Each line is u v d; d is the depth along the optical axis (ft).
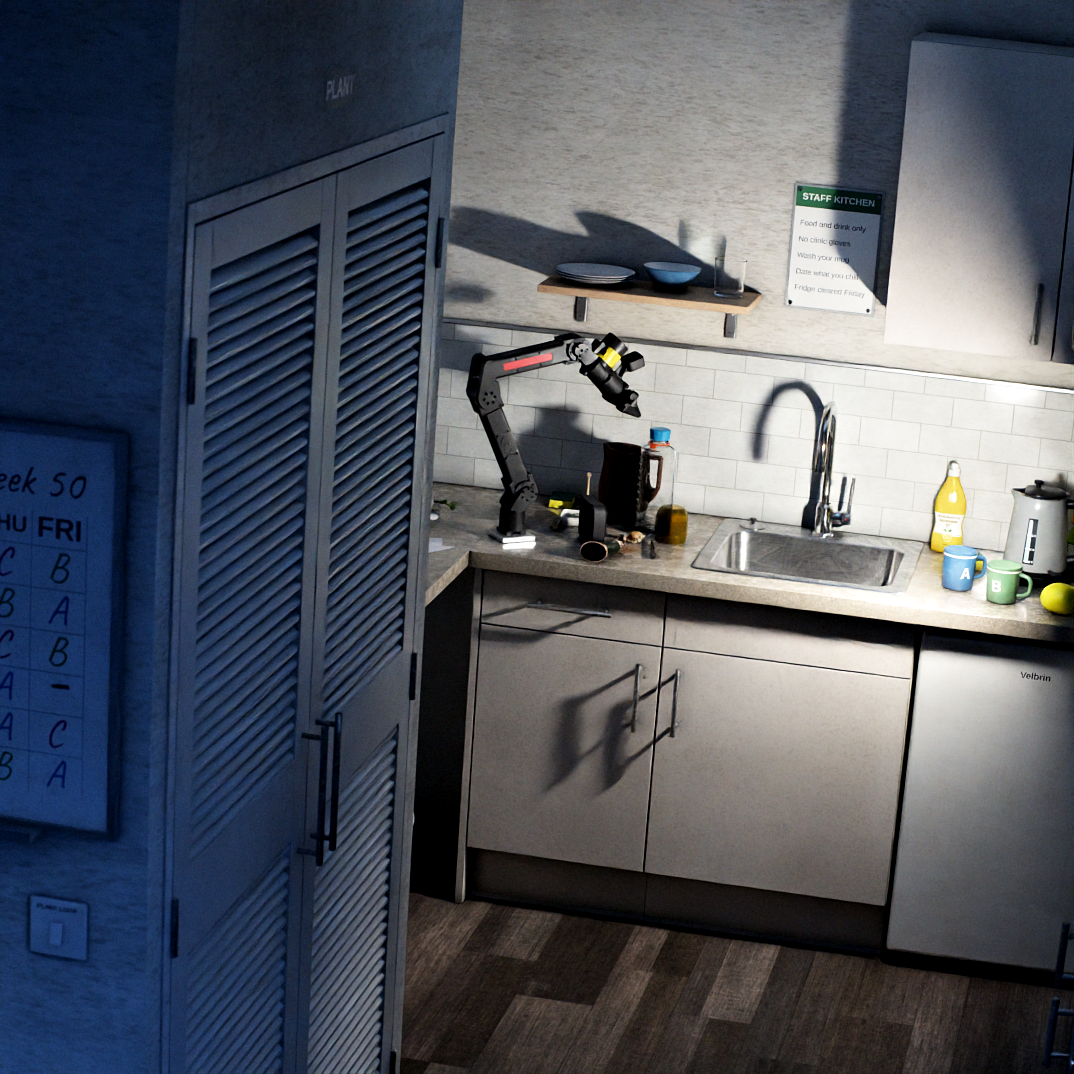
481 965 21.274
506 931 21.955
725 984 21.269
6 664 12.340
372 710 16.059
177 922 12.879
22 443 12.045
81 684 12.288
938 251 21.118
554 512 22.846
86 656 12.247
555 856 22.161
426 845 23.621
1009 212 20.930
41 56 11.615
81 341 11.914
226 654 13.316
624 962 21.538
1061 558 21.772
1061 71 20.570
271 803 14.273
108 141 11.654
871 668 21.230
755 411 22.831
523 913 22.339
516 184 22.762
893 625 21.107
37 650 12.289
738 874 21.886
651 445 22.270
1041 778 21.175
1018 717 21.088
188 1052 13.405
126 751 12.379
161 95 11.554
